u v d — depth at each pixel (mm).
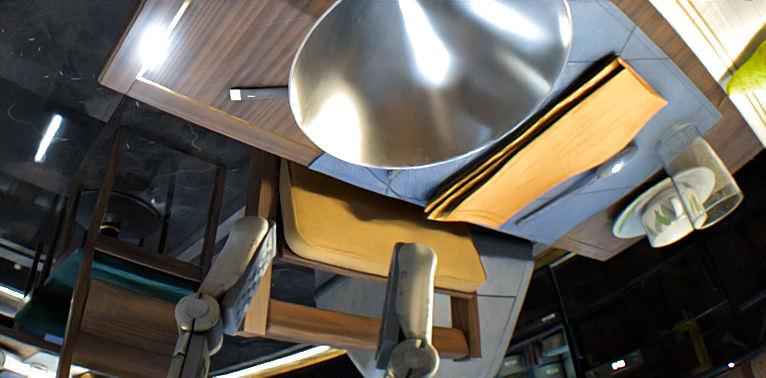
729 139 386
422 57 285
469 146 253
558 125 373
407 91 281
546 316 1732
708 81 340
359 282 846
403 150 269
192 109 435
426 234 581
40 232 2252
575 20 324
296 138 443
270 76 400
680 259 1267
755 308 850
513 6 225
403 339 97
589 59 344
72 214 1775
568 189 456
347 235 528
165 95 429
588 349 1460
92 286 1193
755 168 1104
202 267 1432
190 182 1794
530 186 440
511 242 781
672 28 314
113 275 1341
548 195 465
